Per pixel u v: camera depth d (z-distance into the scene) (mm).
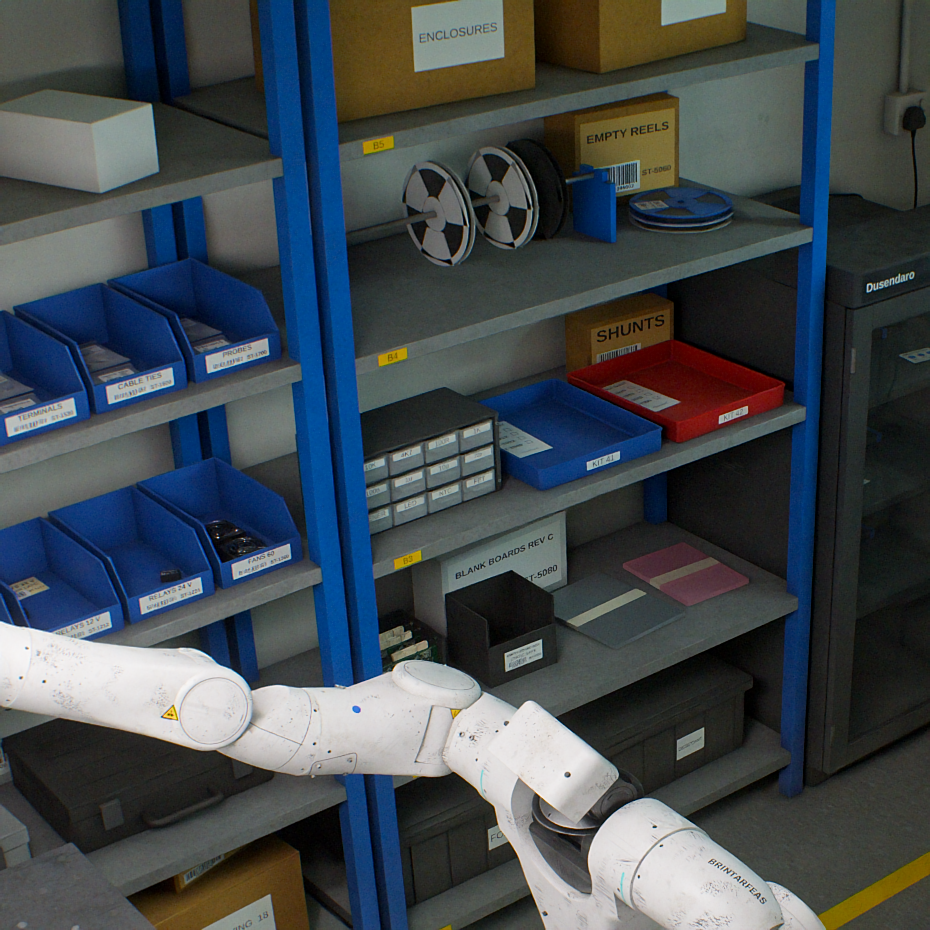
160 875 2963
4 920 2431
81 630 2715
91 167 2437
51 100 2511
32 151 2480
